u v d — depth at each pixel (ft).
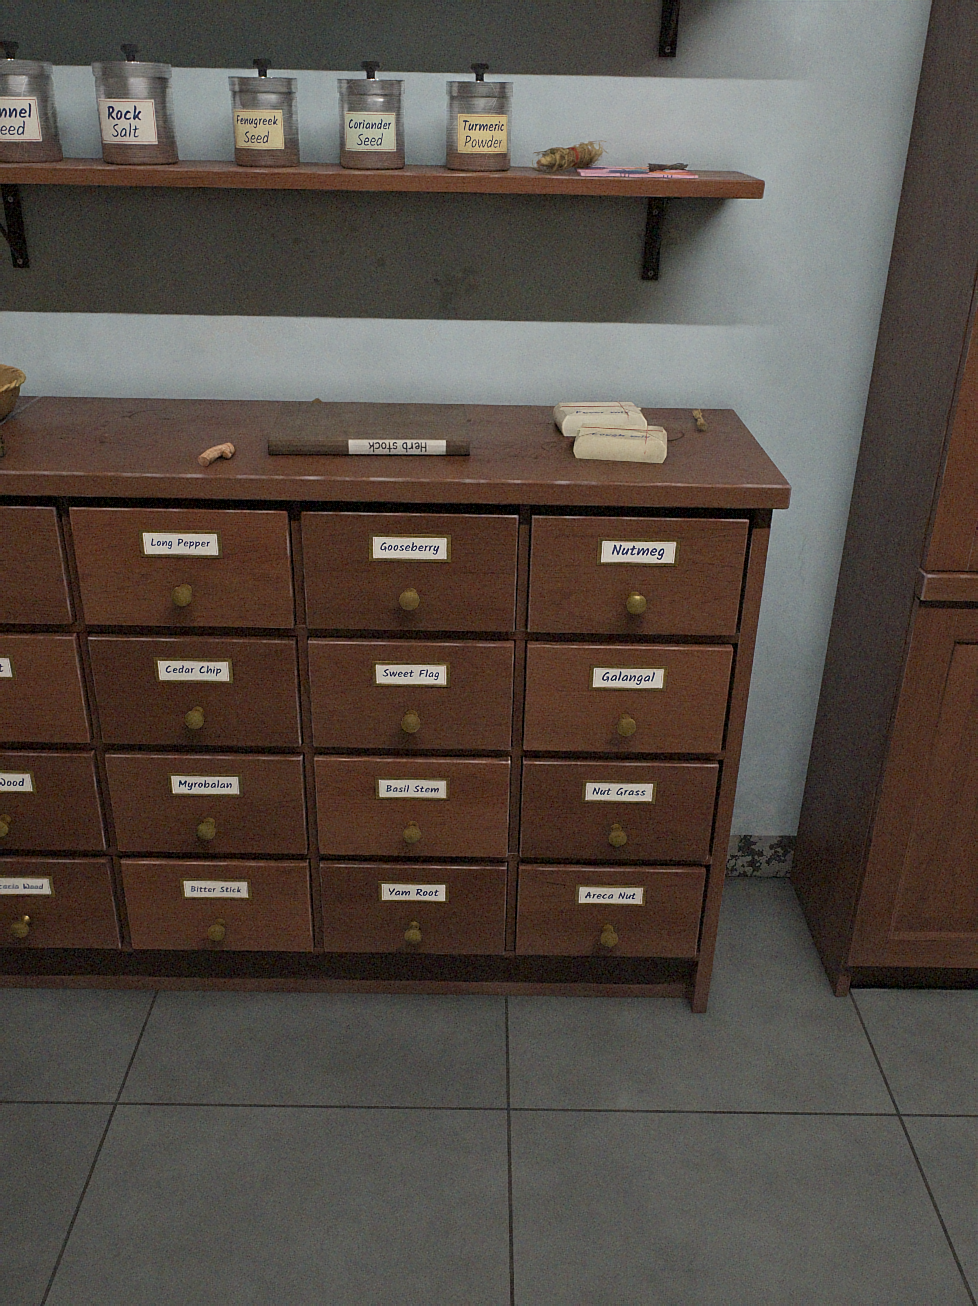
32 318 6.096
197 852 6.033
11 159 5.301
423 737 5.678
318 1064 6.120
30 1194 5.376
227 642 5.456
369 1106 5.875
